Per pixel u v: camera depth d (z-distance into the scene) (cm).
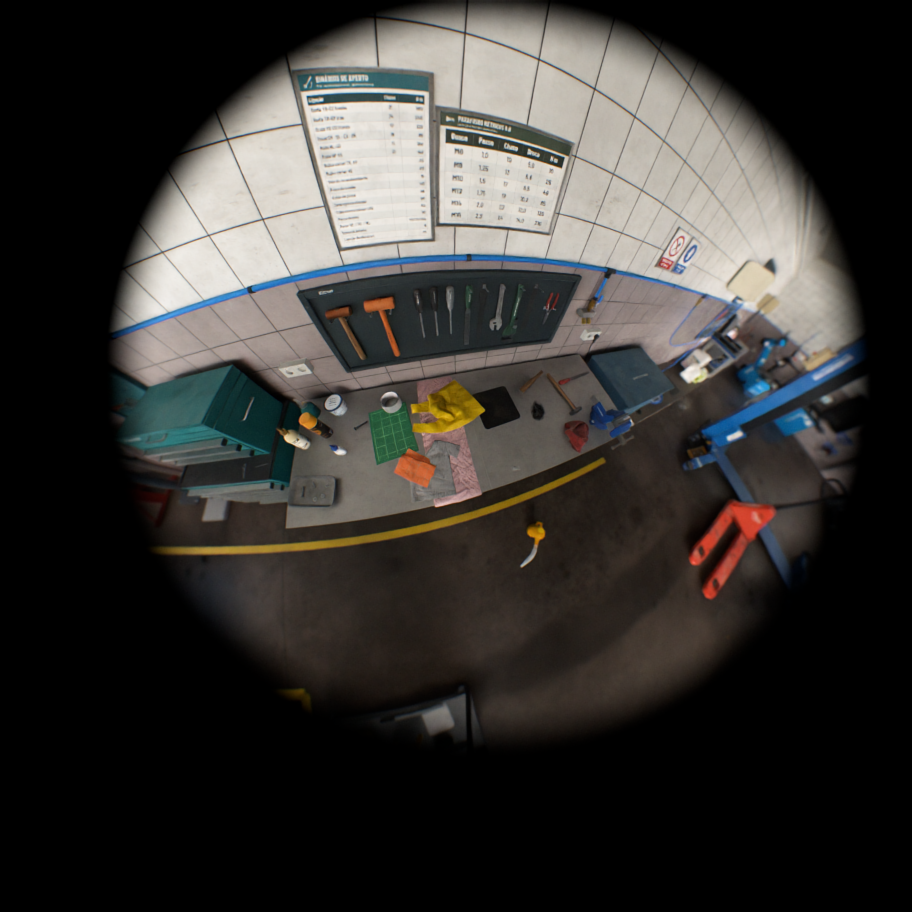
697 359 248.8
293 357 68.5
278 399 83.2
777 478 165.4
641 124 32.6
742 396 292.4
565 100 28.1
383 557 107.3
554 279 79.0
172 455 36.5
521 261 67.1
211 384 43.5
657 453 187.6
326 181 30.9
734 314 212.2
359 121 23.6
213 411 40.2
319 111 19.0
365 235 45.8
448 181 41.3
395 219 45.4
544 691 57.6
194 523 72.6
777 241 89.2
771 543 103.6
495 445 92.0
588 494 155.8
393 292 63.9
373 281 56.6
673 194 53.8
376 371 95.4
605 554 122.0
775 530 115.6
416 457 82.9
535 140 36.2
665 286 107.3
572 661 70.4
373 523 121.2
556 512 144.5
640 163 43.4
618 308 113.8
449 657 70.7
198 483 44.4
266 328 53.3
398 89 20.9
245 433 52.6
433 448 86.1
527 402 110.1
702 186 50.2
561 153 39.8
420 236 52.0
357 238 45.5
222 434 42.6
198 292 31.8
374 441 83.9
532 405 109.2
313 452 74.4
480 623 87.7
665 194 53.8
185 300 30.5
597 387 124.6
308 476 64.6
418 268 61.3
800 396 94.0
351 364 83.5
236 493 55.2
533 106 29.2
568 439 98.2
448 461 83.8
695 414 235.2
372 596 88.5
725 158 38.4
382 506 67.4
